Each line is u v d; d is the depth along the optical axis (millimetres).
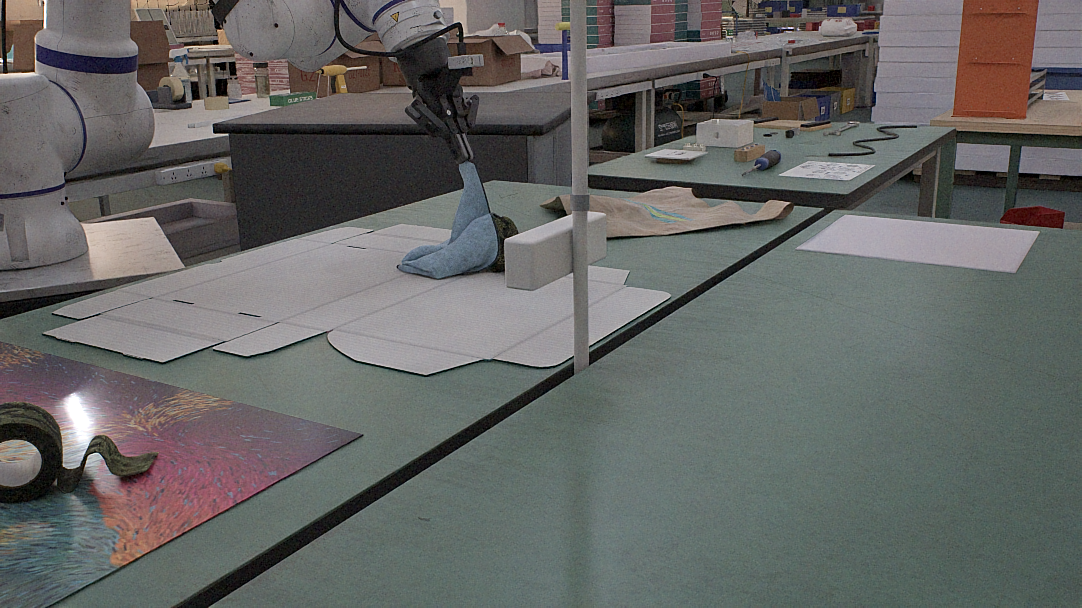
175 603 655
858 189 1998
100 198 5678
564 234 1020
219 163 3442
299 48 1400
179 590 669
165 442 893
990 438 868
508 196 1978
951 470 812
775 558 691
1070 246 1502
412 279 1392
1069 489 777
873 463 827
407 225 1728
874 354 1074
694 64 6793
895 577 666
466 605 645
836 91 9910
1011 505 755
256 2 1339
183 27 12770
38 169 1574
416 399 981
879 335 1133
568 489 795
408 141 2594
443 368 1053
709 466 828
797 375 1020
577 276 1034
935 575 667
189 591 668
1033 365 1033
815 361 1058
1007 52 2962
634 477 812
